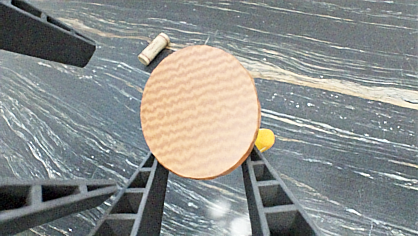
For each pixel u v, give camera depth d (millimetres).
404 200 258
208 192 312
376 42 373
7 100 484
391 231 247
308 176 297
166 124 90
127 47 477
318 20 420
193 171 83
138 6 544
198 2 506
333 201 276
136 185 88
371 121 312
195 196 312
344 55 372
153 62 440
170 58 96
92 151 374
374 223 254
